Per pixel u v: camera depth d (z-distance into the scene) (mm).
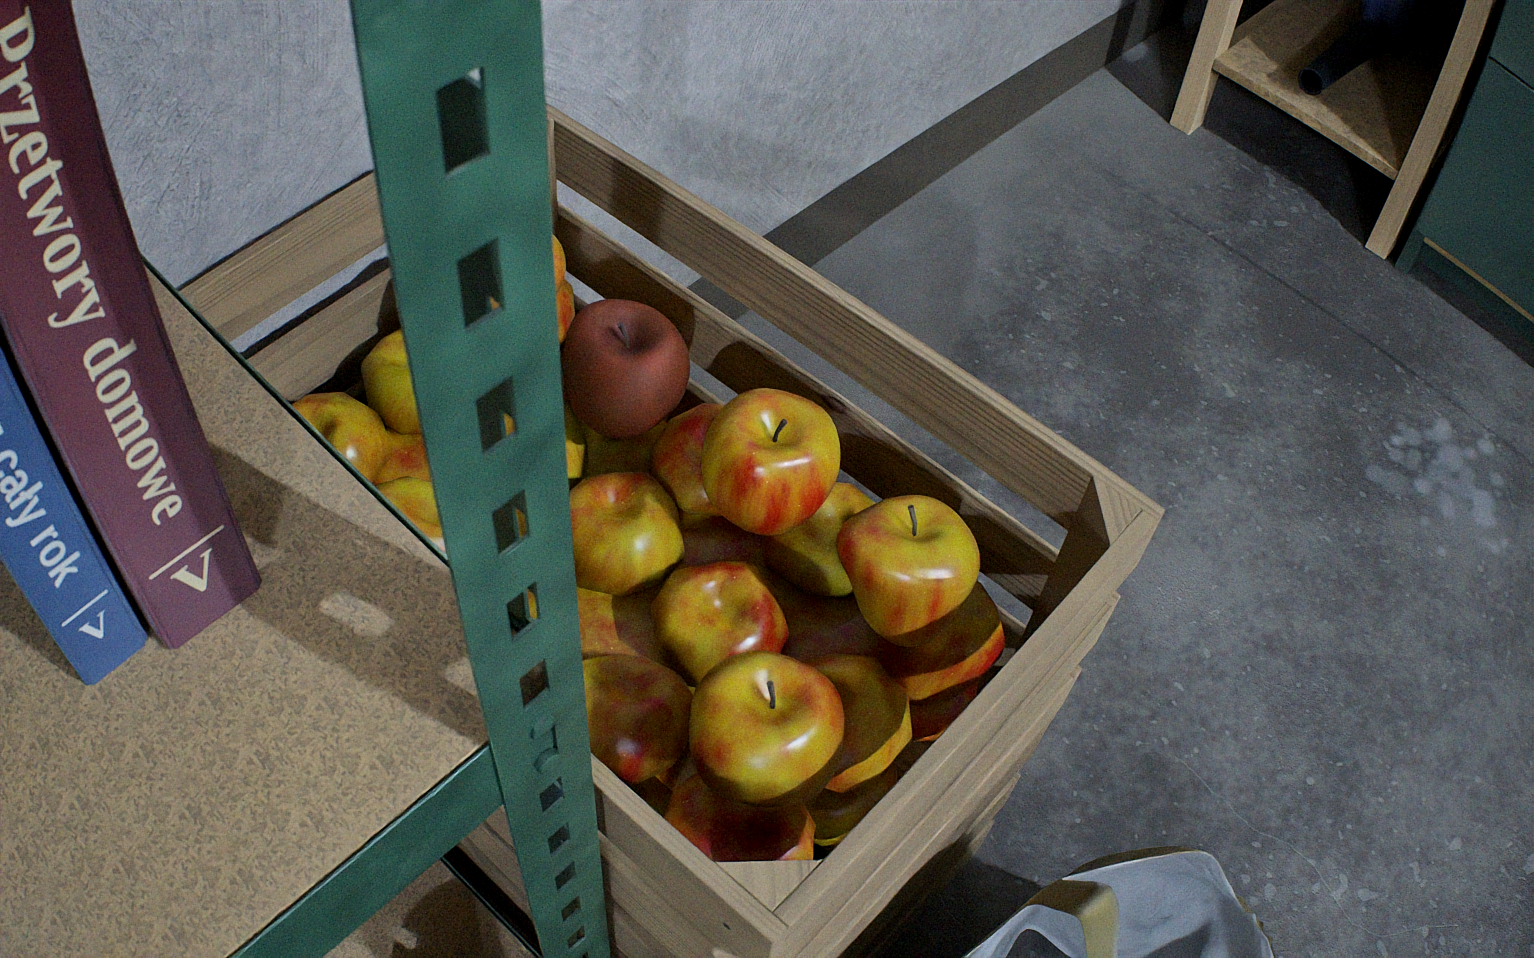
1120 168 1448
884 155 1279
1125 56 1604
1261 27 1475
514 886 761
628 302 688
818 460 637
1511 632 1083
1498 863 936
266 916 329
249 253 670
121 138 606
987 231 1357
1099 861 754
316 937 351
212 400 437
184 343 453
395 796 354
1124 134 1492
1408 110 1402
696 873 481
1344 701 1030
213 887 332
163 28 584
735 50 982
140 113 607
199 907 328
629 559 674
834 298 673
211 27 609
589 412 679
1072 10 1409
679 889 507
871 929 716
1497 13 1570
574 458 719
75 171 251
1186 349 1271
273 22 640
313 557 401
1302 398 1243
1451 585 1112
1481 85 1143
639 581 685
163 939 321
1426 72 1474
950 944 890
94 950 315
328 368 773
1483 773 989
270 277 689
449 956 735
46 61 227
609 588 686
